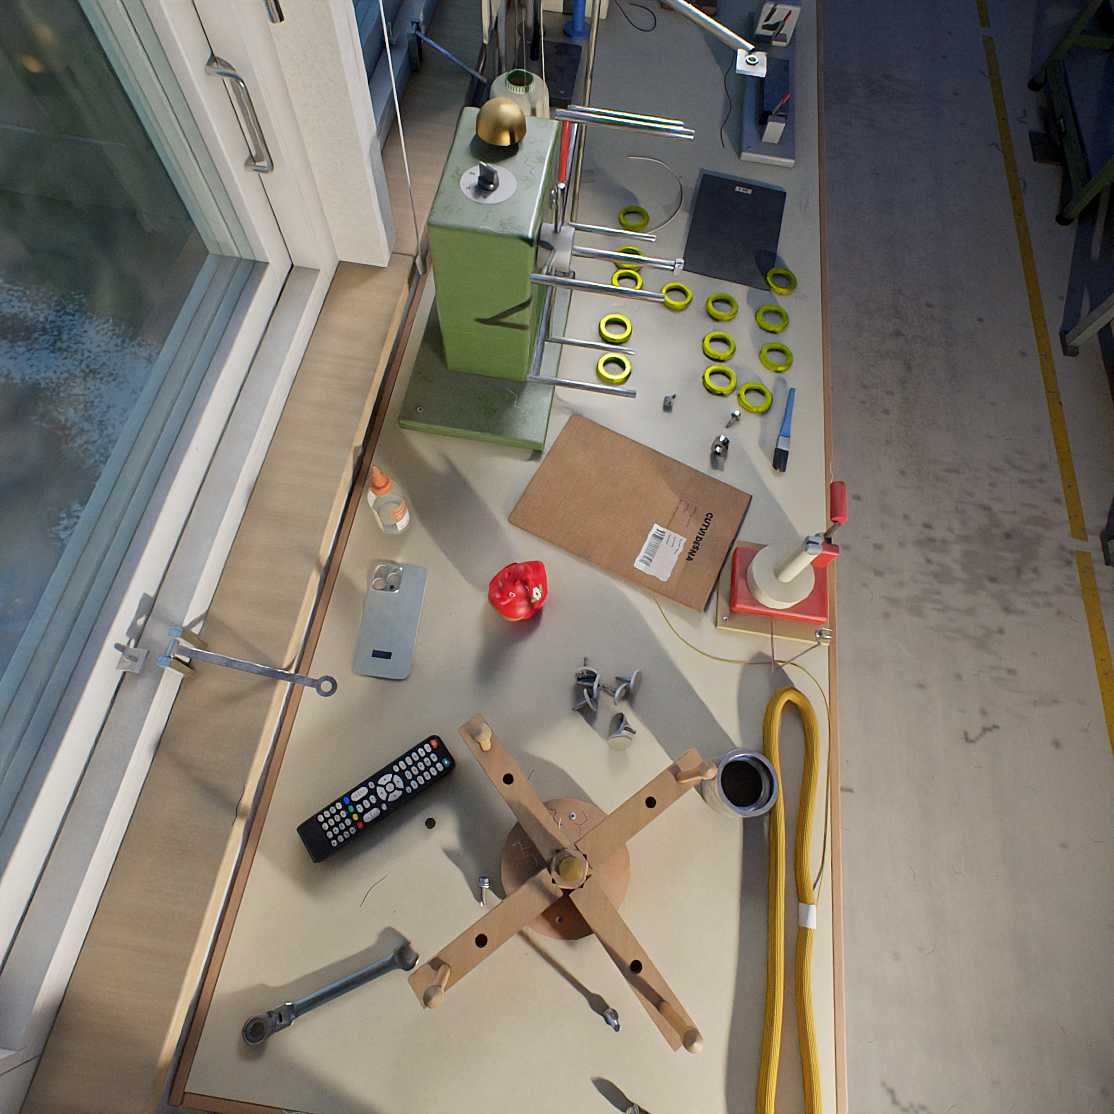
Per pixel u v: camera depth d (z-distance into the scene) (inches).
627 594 34.76
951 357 88.51
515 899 26.70
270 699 26.97
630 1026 27.25
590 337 41.34
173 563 27.54
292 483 30.88
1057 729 69.31
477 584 34.52
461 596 34.22
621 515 36.30
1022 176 103.75
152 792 25.35
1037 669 71.81
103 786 24.04
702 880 29.57
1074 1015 59.15
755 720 32.52
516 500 36.57
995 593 75.13
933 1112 55.78
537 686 32.61
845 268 93.92
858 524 77.68
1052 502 80.35
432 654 32.95
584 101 32.99
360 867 29.03
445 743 31.31
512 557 35.23
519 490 36.82
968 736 68.51
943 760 67.40
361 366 33.70
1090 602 75.30
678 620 34.34
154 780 25.52
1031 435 84.14
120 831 24.51
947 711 69.44
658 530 36.07
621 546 35.59
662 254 44.48
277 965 27.41
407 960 27.74
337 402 32.77
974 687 70.63
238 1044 26.30
